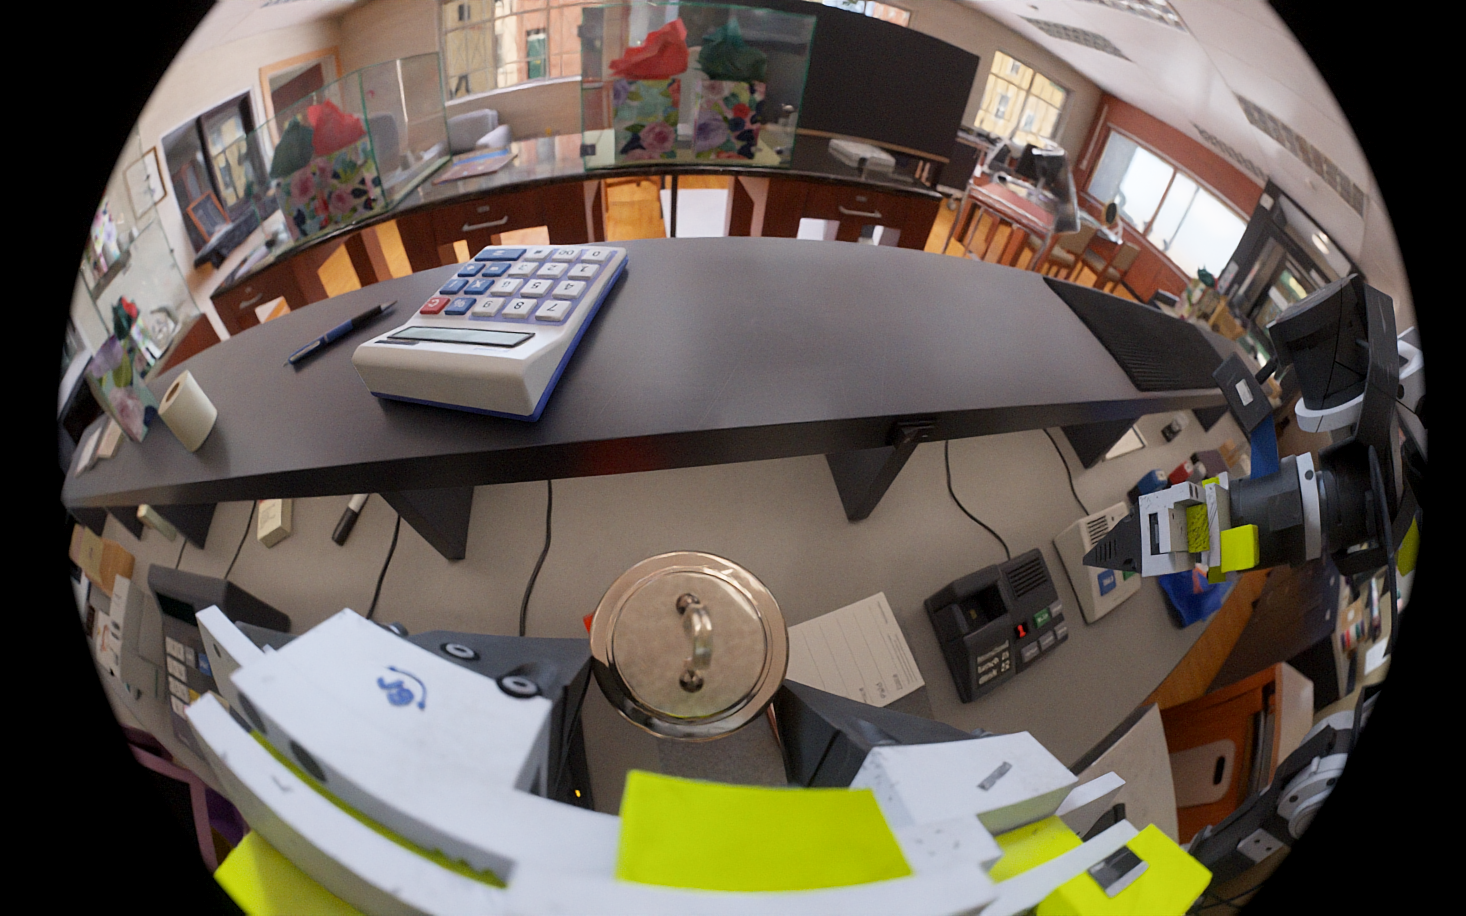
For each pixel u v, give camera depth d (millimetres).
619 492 454
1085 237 2217
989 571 364
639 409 241
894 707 335
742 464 494
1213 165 1864
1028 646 349
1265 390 584
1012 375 308
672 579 106
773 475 489
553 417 231
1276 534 84
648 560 111
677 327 290
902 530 461
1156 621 388
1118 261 2463
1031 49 2699
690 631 100
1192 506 125
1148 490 483
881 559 436
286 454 183
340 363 240
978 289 396
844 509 469
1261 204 1239
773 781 288
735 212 1583
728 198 1595
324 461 188
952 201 3804
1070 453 572
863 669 344
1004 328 354
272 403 206
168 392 121
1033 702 335
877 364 290
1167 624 383
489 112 2650
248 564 285
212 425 175
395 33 1646
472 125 2644
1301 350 64
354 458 194
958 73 1371
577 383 249
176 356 574
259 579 282
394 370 197
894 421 266
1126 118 2805
